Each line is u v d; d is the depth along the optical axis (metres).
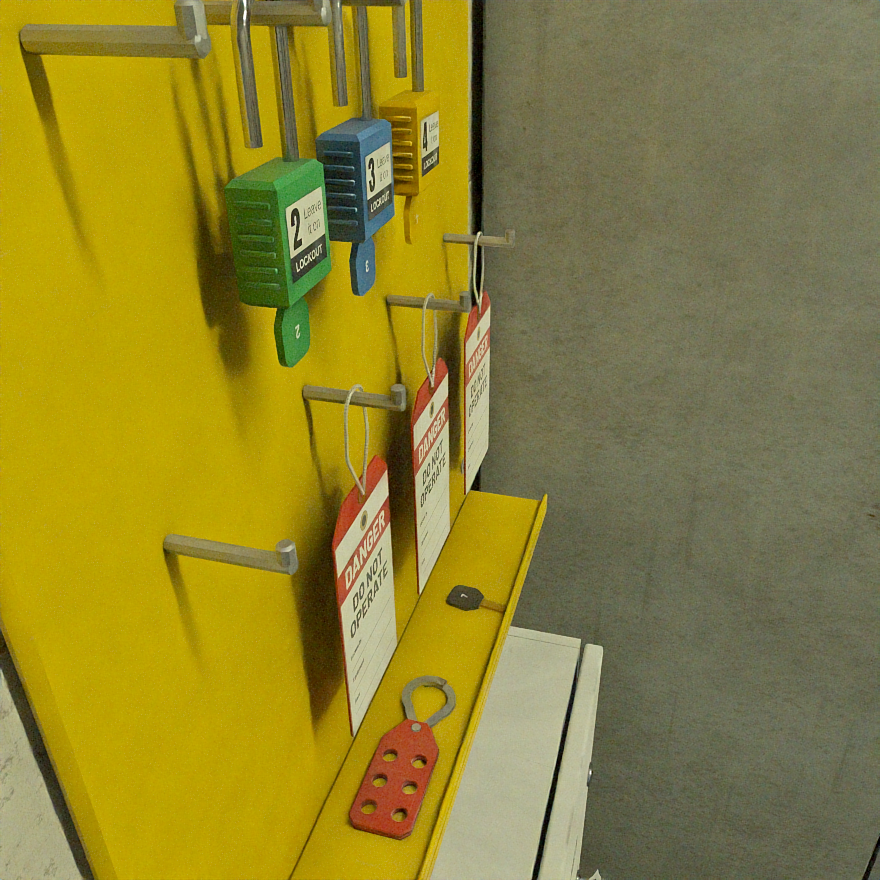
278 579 0.406
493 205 0.700
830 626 0.813
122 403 0.272
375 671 0.491
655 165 0.650
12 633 0.242
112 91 0.248
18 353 0.226
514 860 0.577
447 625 0.639
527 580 0.888
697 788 0.971
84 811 0.284
